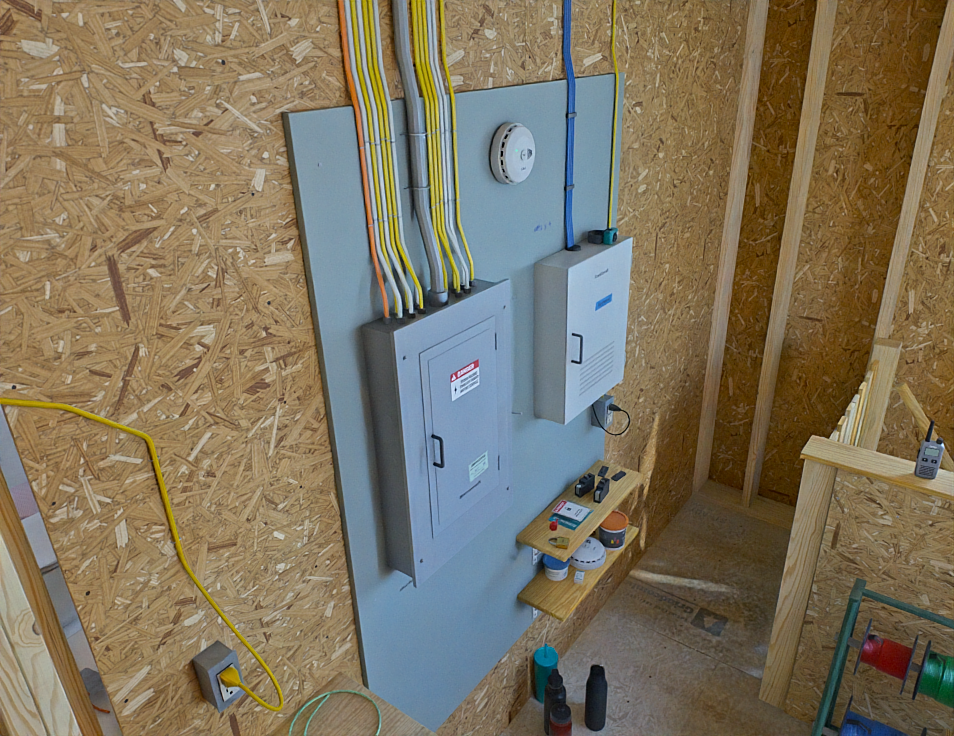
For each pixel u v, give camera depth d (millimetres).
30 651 1046
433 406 1484
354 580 1573
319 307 1300
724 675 2648
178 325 1104
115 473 1078
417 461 1491
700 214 2800
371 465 1524
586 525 2186
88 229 962
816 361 3179
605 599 2977
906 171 2712
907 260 2822
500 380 1681
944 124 2587
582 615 2805
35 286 925
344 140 1257
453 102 1453
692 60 2394
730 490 3635
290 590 1444
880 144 2730
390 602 1703
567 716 2283
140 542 1141
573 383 1984
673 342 2907
